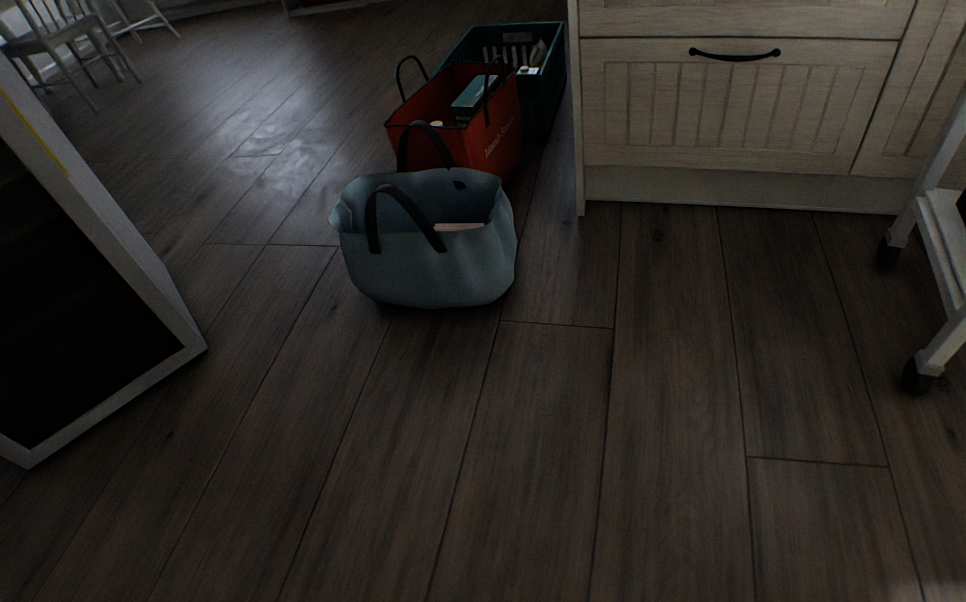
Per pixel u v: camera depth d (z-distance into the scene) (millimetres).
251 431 990
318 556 801
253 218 1529
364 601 743
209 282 1343
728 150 1077
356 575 773
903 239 984
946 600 619
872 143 979
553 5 2571
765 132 1024
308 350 1122
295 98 2157
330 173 1641
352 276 1089
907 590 637
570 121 1658
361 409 996
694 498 786
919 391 806
